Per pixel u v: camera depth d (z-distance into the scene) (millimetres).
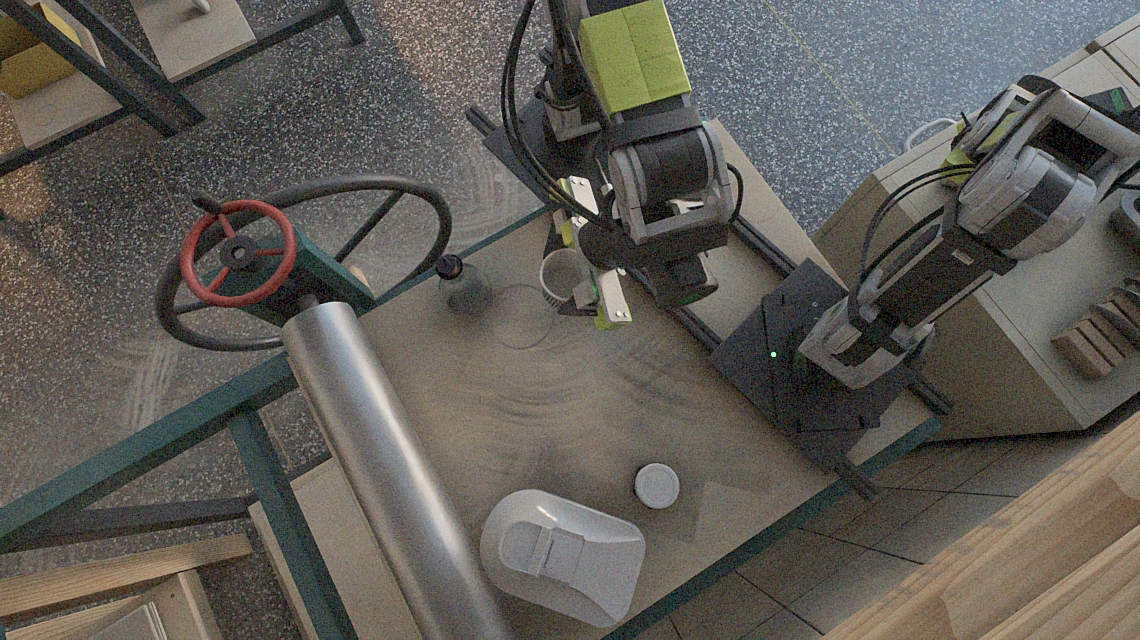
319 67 1986
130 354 1727
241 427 833
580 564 550
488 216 1828
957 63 1951
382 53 1997
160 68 1995
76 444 1659
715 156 439
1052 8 2004
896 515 900
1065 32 1977
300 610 1246
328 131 1919
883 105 1912
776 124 1900
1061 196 442
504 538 537
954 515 782
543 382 783
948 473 937
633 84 440
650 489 669
